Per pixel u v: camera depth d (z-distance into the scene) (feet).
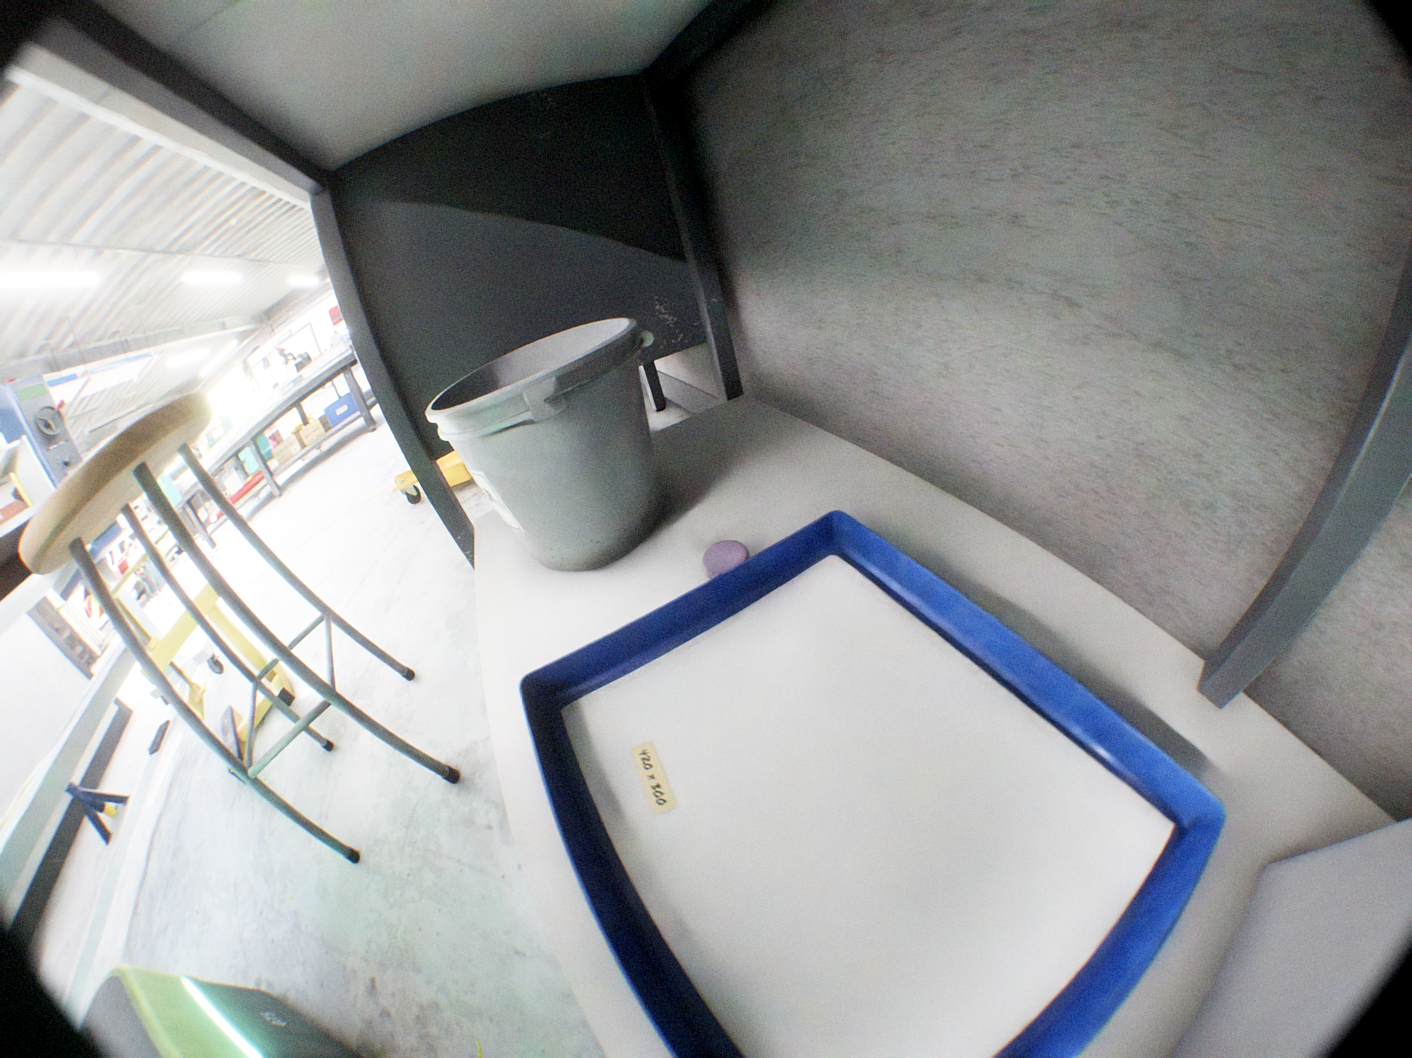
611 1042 0.292
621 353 1.337
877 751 0.797
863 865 0.584
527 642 1.362
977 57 0.528
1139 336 0.651
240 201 5.238
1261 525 0.399
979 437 1.402
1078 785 0.521
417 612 2.530
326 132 0.683
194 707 1.018
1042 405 1.081
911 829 0.618
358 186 1.135
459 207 1.509
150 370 7.368
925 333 1.412
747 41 1.099
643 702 1.049
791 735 0.890
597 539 1.539
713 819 0.750
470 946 0.736
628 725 0.996
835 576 1.271
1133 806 0.395
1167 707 0.542
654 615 1.189
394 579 2.956
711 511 1.766
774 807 0.748
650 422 4.226
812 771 0.801
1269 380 0.300
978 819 0.578
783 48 1.013
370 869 0.938
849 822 0.676
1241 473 0.448
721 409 2.606
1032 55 0.396
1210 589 0.596
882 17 0.624
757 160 1.625
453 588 2.682
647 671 1.134
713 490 1.889
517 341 2.014
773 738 0.894
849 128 1.107
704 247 2.165
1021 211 0.793
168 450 0.571
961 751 0.725
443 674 2.014
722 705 1.000
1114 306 0.686
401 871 0.976
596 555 1.582
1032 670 0.779
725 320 2.444
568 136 1.570
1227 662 0.415
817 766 0.808
